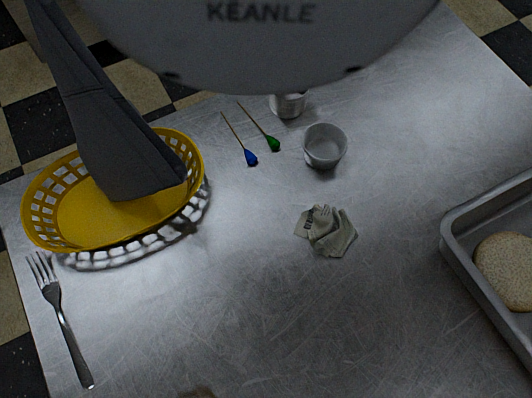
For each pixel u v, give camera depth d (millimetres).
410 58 720
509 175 626
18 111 1787
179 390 508
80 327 539
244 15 115
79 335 535
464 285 559
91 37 1763
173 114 675
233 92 150
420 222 596
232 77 141
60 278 565
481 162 635
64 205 607
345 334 534
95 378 514
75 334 535
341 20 118
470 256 573
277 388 508
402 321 540
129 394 506
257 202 610
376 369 516
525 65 1874
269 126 664
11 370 1363
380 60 719
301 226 594
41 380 1351
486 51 726
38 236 551
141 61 133
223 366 519
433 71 708
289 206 607
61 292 558
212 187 621
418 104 680
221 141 653
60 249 538
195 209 606
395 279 562
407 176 626
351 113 674
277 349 527
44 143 1720
